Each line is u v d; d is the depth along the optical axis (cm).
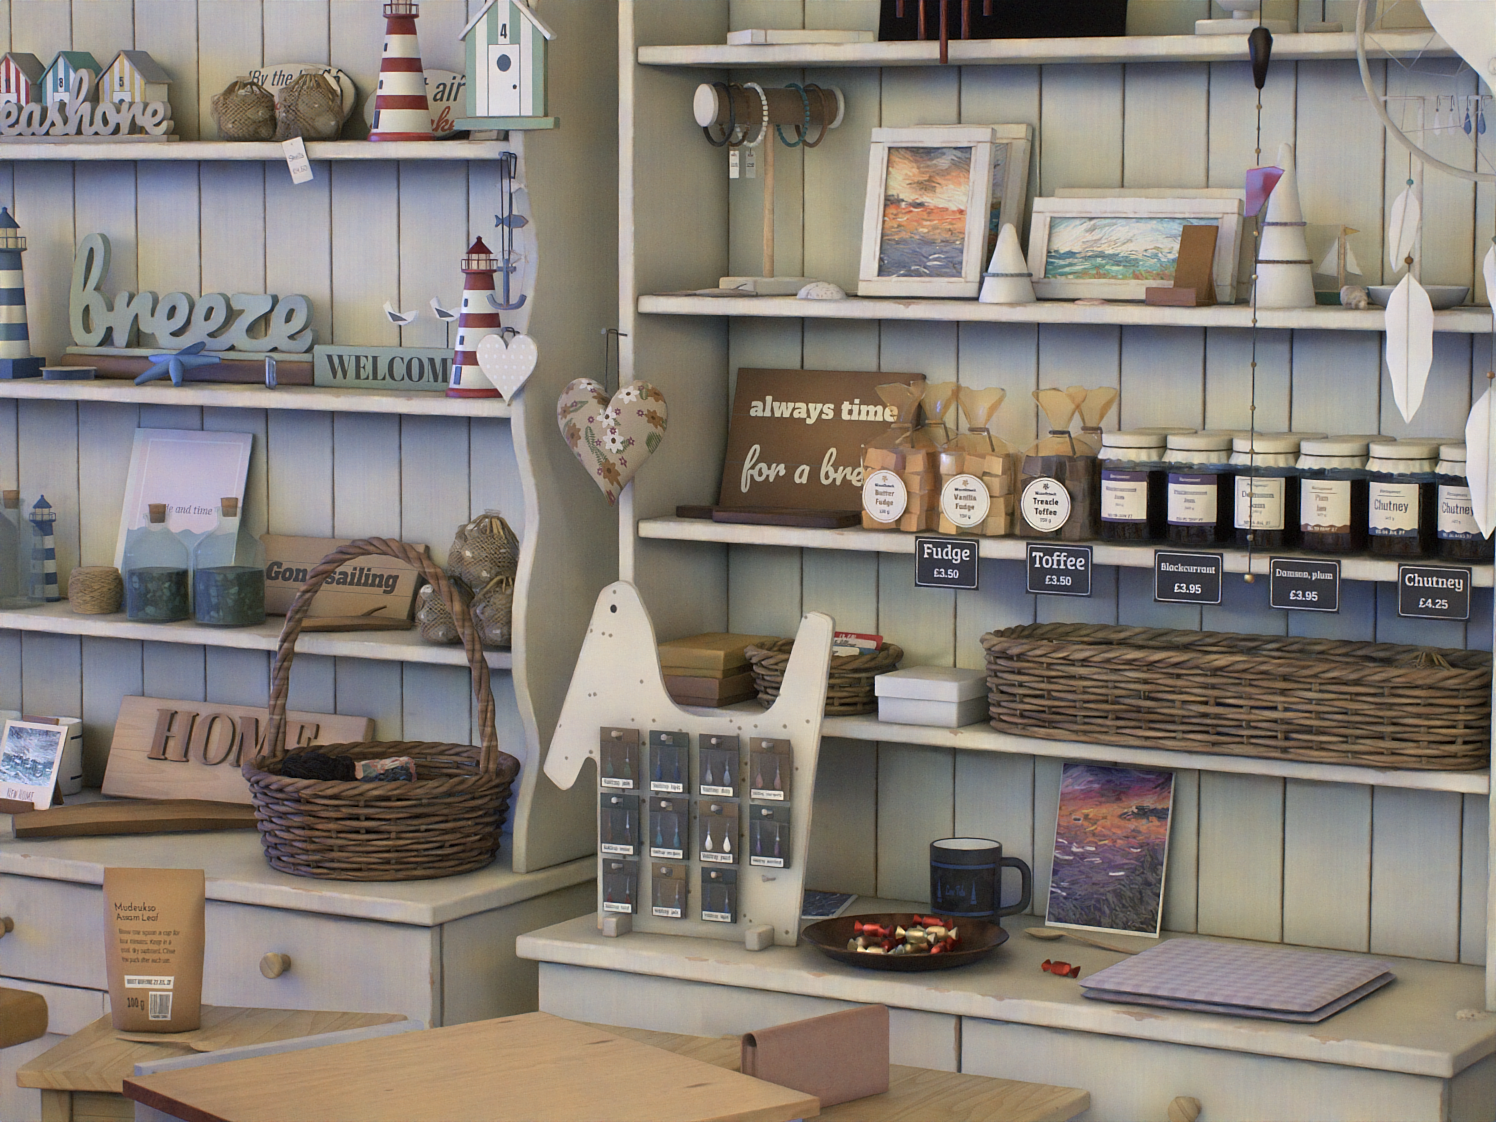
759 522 419.4
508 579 439.9
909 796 433.2
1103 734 395.8
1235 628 410.4
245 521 479.8
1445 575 376.3
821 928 407.7
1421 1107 363.8
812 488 430.8
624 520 425.6
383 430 467.4
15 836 456.0
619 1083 327.5
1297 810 408.5
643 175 422.9
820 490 430.2
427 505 464.9
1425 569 377.4
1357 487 383.5
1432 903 401.3
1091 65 413.6
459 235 459.0
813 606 437.6
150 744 485.9
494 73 425.4
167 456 483.5
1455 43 366.0
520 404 430.1
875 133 414.3
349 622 456.2
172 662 487.9
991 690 406.2
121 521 485.7
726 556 443.1
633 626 413.4
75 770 490.2
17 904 451.0
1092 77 413.7
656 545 429.4
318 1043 352.4
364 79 464.4
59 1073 384.6
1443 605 376.7
